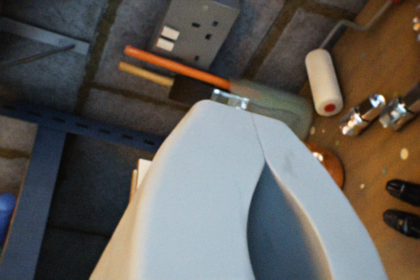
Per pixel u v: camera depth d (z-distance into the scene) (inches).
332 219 4.86
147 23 27.12
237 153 5.14
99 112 32.34
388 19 23.65
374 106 21.63
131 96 31.27
